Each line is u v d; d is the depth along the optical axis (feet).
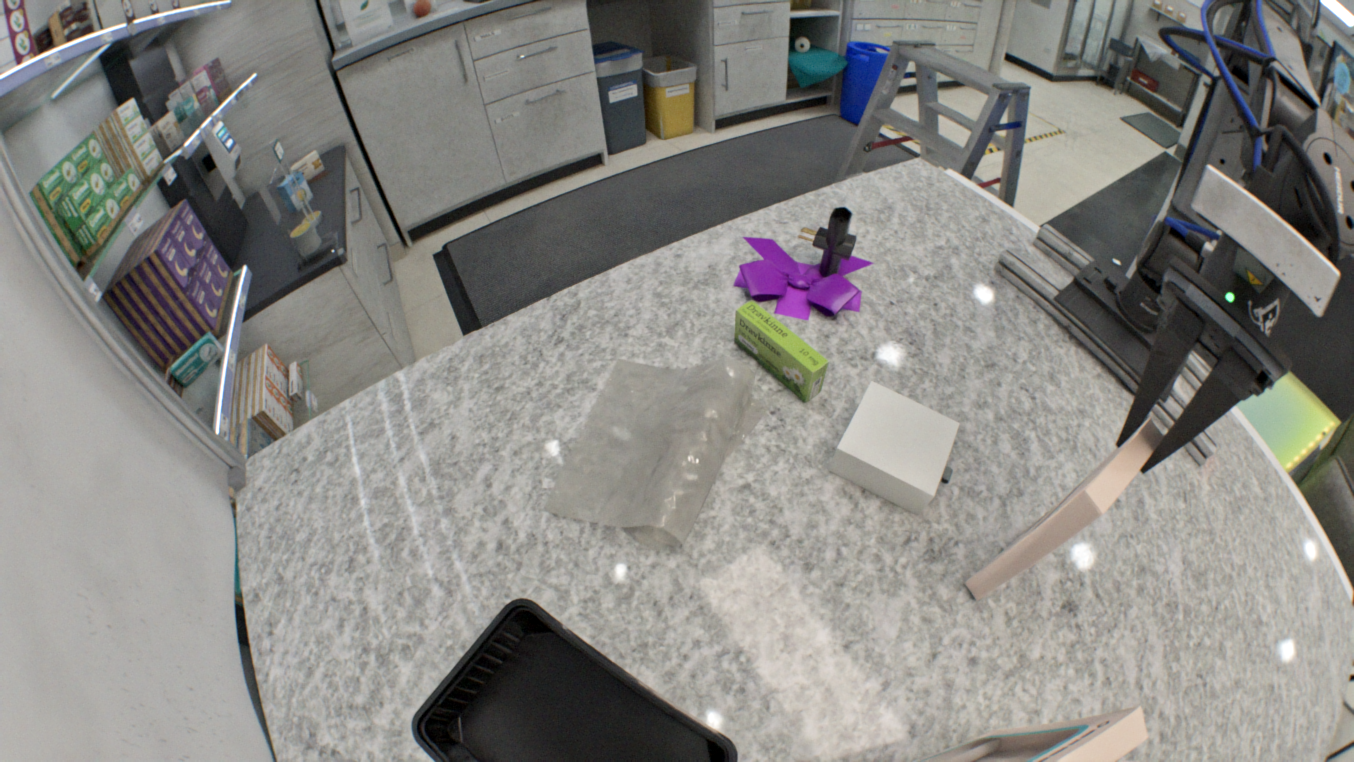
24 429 0.440
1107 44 13.110
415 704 1.009
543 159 6.714
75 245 0.977
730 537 1.271
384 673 1.053
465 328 5.366
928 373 1.556
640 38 7.806
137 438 0.927
